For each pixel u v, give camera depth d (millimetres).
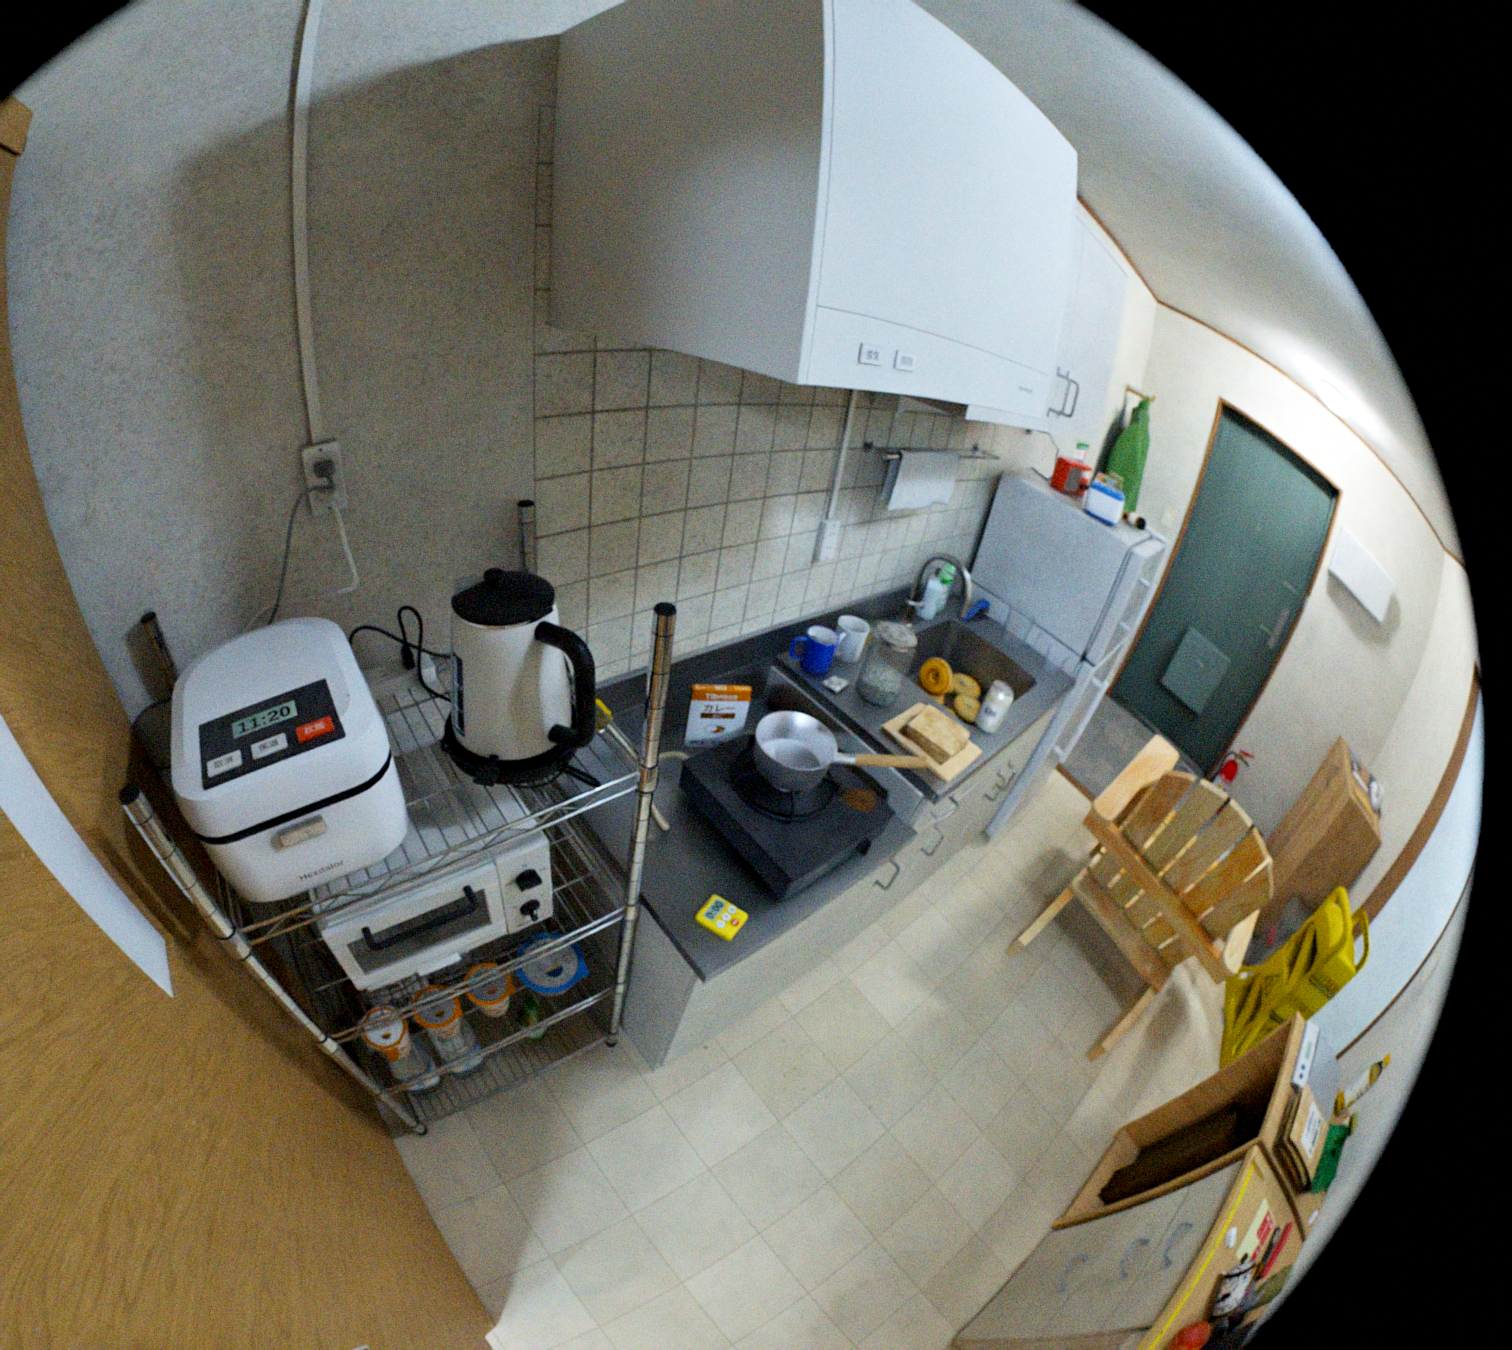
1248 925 1034
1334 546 1126
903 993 1628
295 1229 459
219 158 339
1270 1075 631
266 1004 863
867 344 439
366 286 564
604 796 1282
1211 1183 488
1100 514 1297
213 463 604
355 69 328
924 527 1520
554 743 772
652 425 916
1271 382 1112
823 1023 1573
